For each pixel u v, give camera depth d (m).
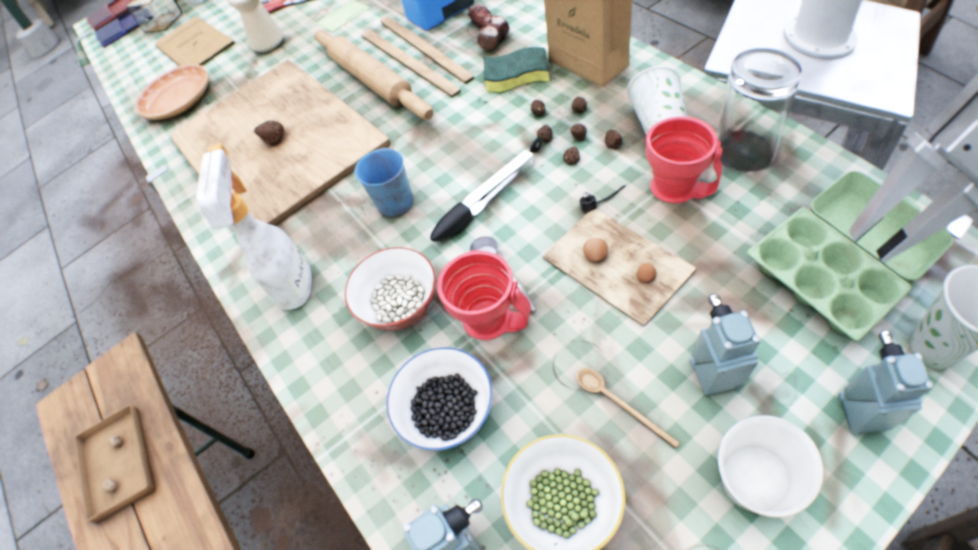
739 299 0.652
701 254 0.695
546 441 0.553
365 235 0.805
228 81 1.095
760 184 0.739
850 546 0.490
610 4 0.803
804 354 0.602
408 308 0.702
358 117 0.931
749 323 0.514
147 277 1.828
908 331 0.593
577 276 0.701
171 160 0.985
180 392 1.556
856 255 0.626
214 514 0.886
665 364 0.624
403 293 0.716
